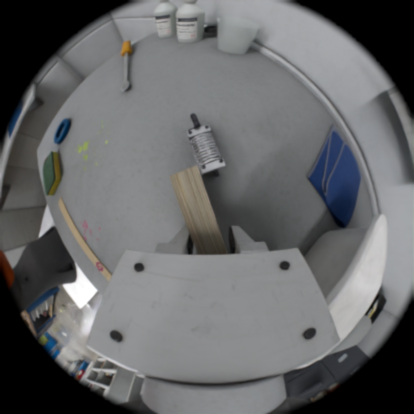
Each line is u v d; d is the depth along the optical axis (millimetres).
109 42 252
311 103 231
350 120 186
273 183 234
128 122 210
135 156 216
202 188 120
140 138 214
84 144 202
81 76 349
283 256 83
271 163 232
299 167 236
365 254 95
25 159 297
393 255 174
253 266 79
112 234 220
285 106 228
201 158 185
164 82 208
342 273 123
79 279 332
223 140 224
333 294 100
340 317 194
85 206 212
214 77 214
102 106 199
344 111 184
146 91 207
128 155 214
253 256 86
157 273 73
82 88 179
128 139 212
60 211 204
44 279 150
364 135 170
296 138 233
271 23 85
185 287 67
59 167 194
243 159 228
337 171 233
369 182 243
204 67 211
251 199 232
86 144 203
